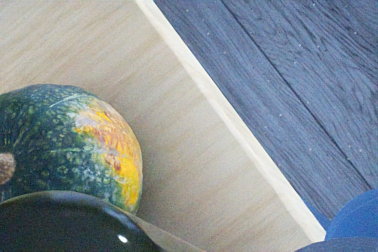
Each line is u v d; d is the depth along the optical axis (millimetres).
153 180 380
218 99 389
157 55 395
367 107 1326
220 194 368
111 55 403
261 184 363
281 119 1368
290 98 1372
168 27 421
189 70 388
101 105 360
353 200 125
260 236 357
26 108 352
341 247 88
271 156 1358
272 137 1365
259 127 1377
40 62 416
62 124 346
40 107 351
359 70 1346
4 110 357
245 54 1418
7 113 355
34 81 414
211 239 364
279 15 1416
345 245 88
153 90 391
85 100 358
